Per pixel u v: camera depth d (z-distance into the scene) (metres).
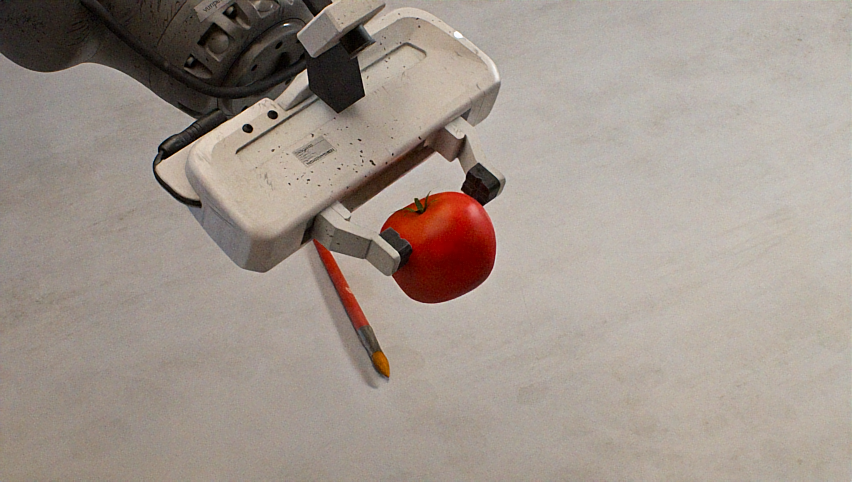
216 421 1.327
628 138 1.590
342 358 1.377
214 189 0.966
